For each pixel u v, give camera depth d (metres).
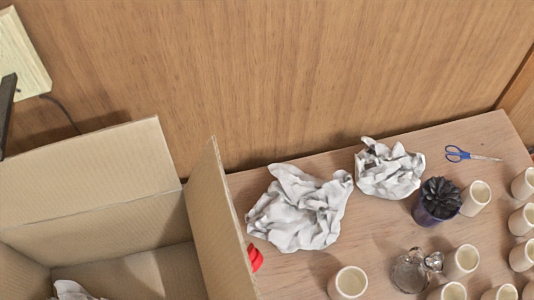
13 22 0.358
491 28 0.676
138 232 0.628
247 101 0.688
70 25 0.439
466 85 0.850
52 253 0.609
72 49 0.473
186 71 0.581
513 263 0.662
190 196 0.505
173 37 0.516
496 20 0.656
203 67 0.585
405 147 0.865
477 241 0.733
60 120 0.584
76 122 0.602
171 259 0.710
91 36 0.467
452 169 0.833
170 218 0.615
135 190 0.510
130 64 0.534
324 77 0.687
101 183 0.481
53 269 0.678
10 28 0.362
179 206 0.585
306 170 0.830
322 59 0.643
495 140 0.881
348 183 0.707
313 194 0.698
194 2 0.475
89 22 0.447
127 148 0.454
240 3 0.498
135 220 0.584
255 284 0.348
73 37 0.457
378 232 0.752
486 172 0.829
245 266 0.361
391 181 0.729
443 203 0.688
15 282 0.510
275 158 0.900
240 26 0.534
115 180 0.485
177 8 0.476
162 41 0.516
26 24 0.407
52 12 0.410
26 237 0.528
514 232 0.707
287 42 0.587
